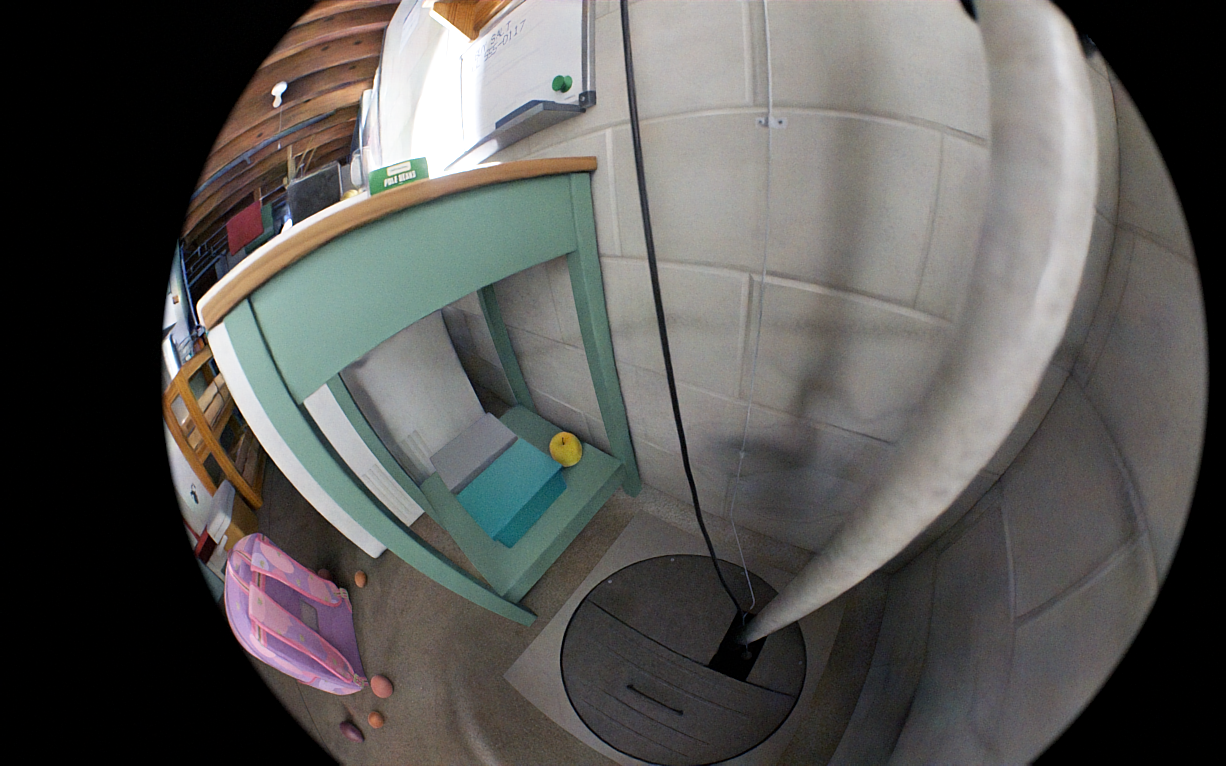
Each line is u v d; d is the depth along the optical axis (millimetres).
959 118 132
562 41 235
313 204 333
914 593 363
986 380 74
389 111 542
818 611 474
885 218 236
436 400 619
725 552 620
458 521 492
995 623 134
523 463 554
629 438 648
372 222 146
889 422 348
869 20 112
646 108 280
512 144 397
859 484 426
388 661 229
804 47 166
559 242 359
